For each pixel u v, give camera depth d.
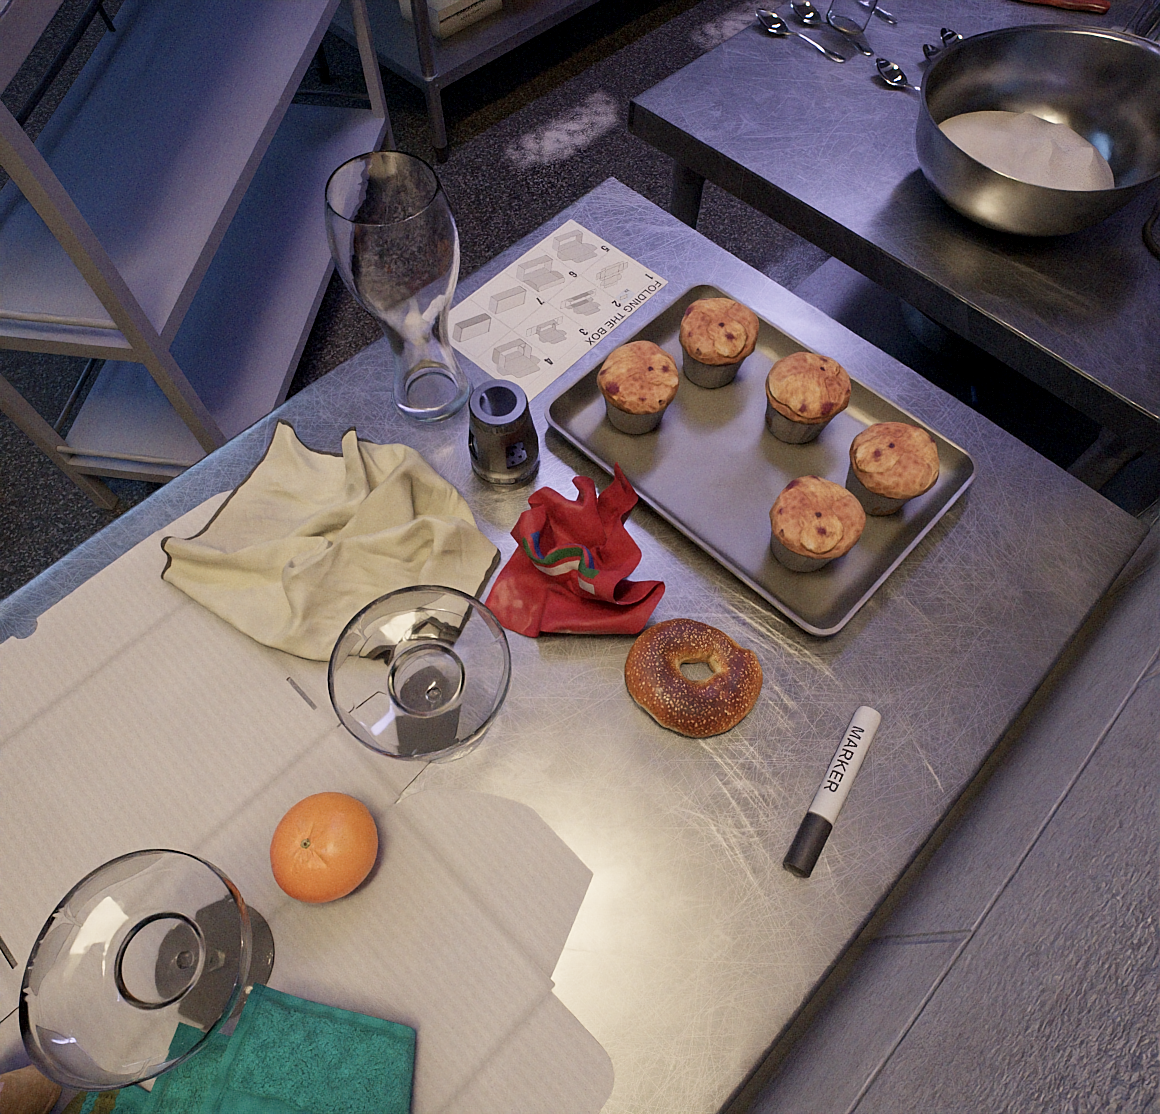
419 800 0.575
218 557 0.632
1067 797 0.451
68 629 0.635
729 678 0.596
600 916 0.543
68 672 0.618
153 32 1.578
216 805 0.573
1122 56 0.822
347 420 0.734
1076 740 0.510
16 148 0.905
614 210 0.866
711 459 0.715
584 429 0.730
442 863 0.556
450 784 0.582
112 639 0.631
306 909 0.542
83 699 0.608
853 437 0.726
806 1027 0.543
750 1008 0.518
